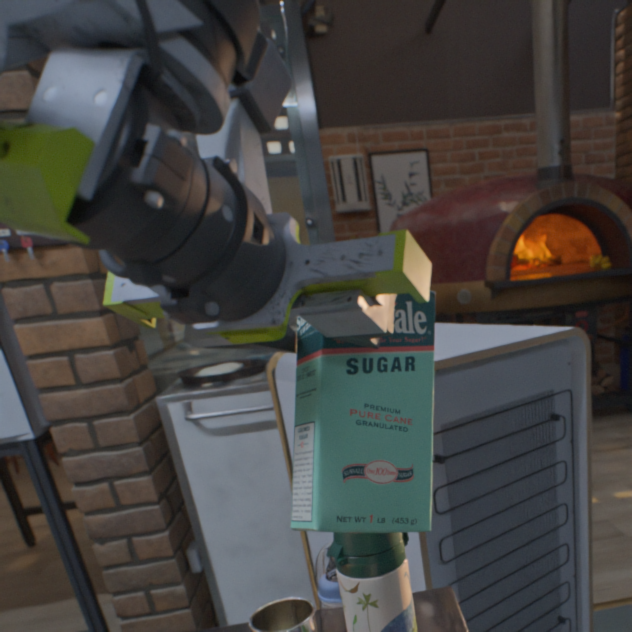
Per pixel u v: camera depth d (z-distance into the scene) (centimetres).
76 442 176.0
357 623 60.7
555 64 359.0
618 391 470.8
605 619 221.0
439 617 75.4
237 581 188.7
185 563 204.0
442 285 411.6
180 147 22.5
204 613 216.7
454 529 127.0
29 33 23.9
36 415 179.0
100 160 21.6
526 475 139.1
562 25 353.2
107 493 182.5
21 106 146.4
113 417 176.1
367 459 39.7
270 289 30.2
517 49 544.8
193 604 205.9
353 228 559.0
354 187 537.3
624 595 234.5
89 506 182.8
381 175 554.6
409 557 123.2
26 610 268.6
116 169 21.7
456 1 523.8
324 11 509.1
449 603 78.2
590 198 374.2
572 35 549.0
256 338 32.2
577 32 549.0
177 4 21.7
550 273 406.3
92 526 185.3
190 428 169.9
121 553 189.7
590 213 395.3
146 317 36.2
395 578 59.5
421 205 432.1
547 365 137.8
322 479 38.0
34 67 148.7
